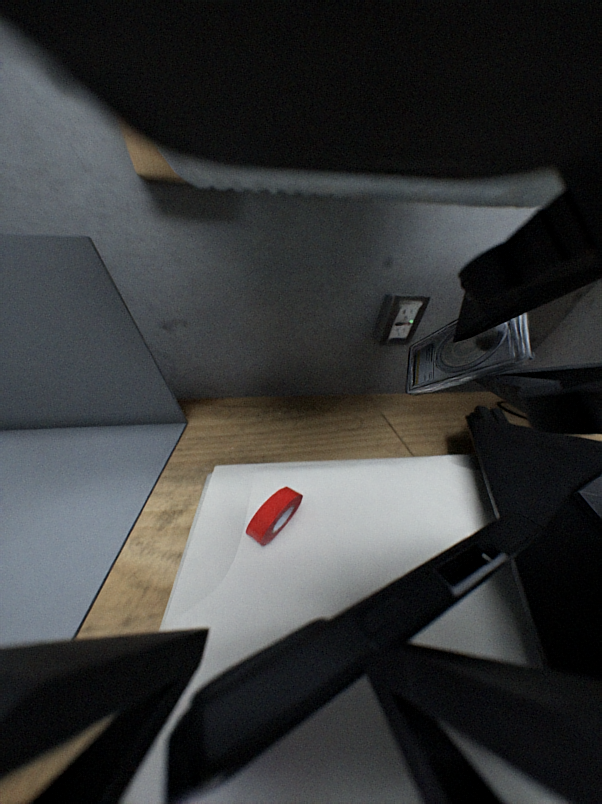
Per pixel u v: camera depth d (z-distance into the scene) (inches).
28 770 5.41
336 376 20.92
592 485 9.94
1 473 12.77
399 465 13.07
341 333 17.69
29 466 13.26
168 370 18.77
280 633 6.88
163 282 13.99
